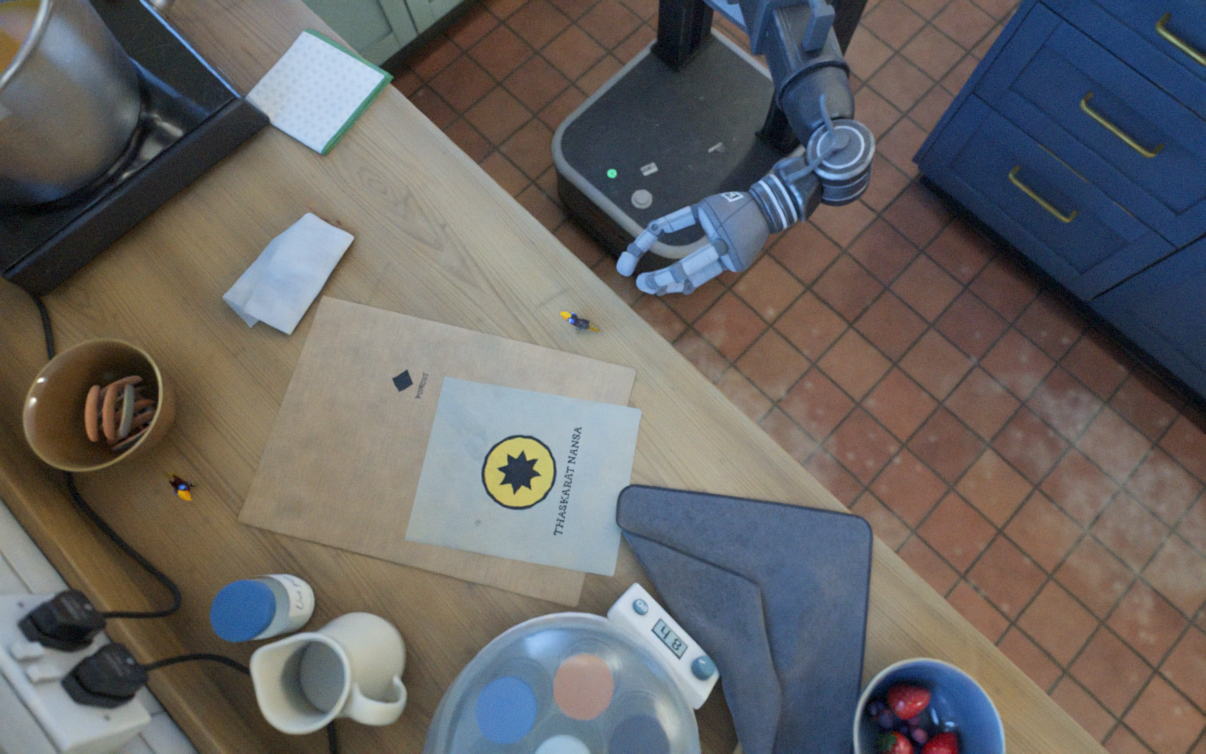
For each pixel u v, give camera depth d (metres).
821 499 0.729
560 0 1.979
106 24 0.796
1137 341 1.589
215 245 0.797
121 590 0.675
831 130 0.673
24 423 0.669
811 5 0.676
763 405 1.681
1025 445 1.662
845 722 0.673
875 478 1.638
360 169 0.824
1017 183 1.471
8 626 0.504
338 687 0.627
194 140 0.768
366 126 0.839
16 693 0.476
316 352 0.764
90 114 0.687
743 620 0.677
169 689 0.622
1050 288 1.766
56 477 0.728
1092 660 1.539
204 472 0.731
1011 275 1.774
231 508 0.722
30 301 0.778
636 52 1.937
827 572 0.703
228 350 0.765
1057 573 1.587
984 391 1.695
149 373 0.733
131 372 0.734
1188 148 1.194
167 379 0.714
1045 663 1.537
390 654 0.642
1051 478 1.642
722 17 1.969
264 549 0.711
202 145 0.780
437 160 0.828
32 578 0.617
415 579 0.705
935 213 1.817
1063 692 1.522
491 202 0.814
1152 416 1.683
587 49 1.938
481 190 0.818
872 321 1.739
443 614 0.697
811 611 0.685
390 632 0.661
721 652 0.657
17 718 0.471
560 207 1.812
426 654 0.687
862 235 1.799
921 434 1.666
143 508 0.721
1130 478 1.644
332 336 0.769
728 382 1.695
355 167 0.824
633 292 1.753
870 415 1.677
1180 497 1.633
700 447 0.742
